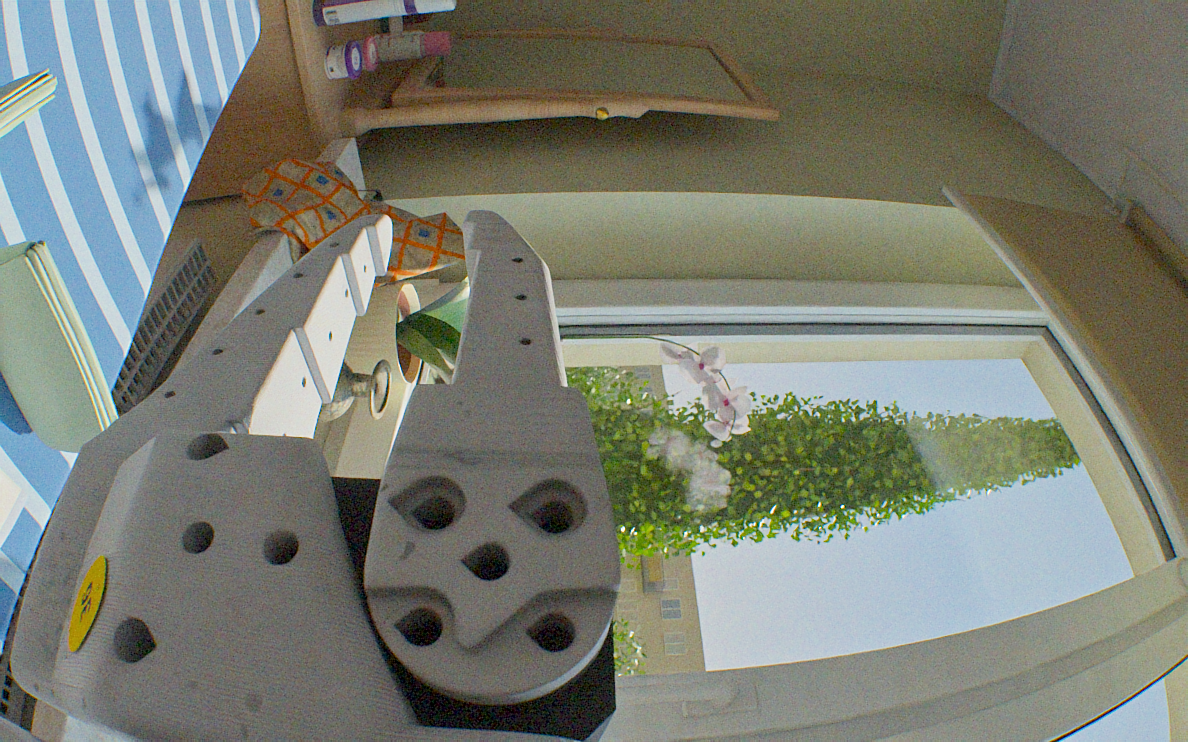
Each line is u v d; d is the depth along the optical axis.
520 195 0.900
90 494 0.054
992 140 1.177
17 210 0.225
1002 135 1.217
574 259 0.982
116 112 0.303
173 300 0.610
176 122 0.376
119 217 0.322
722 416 0.721
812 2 1.338
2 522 0.210
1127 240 0.851
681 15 1.386
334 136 0.889
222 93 0.436
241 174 0.892
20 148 0.218
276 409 0.077
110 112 0.296
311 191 0.706
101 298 0.310
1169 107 0.745
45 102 0.179
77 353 0.217
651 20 1.398
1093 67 0.988
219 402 0.070
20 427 0.234
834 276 1.002
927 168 1.009
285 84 0.794
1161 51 0.705
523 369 0.078
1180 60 0.644
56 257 0.264
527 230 0.943
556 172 0.949
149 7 0.311
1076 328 0.636
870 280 1.006
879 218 0.919
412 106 0.911
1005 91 1.399
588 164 0.970
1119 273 0.751
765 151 1.021
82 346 0.218
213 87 0.420
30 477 0.239
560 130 1.085
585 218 0.929
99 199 0.299
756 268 0.993
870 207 0.905
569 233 0.948
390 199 0.899
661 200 0.907
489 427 0.055
